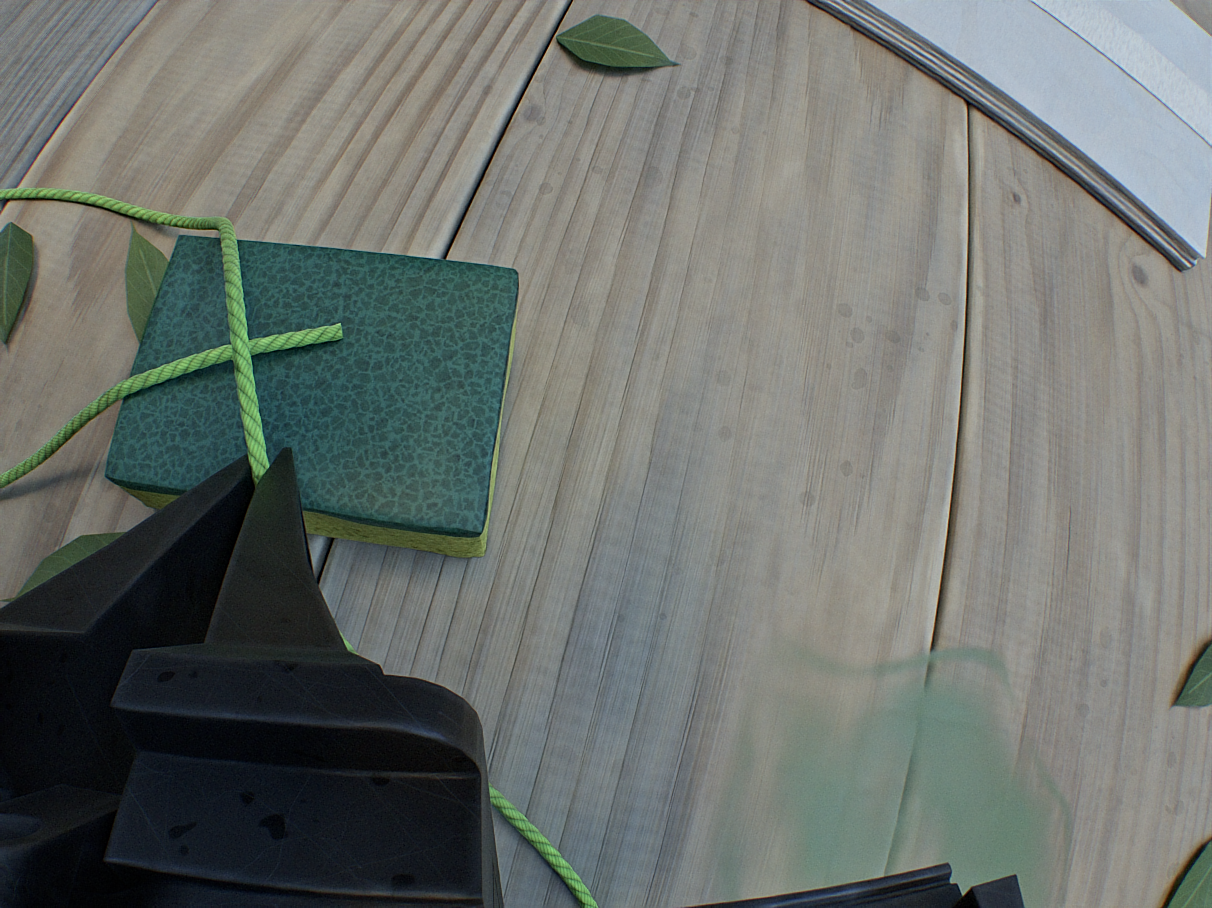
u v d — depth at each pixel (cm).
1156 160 24.1
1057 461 19.9
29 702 5.9
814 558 17.8
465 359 15.1
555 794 15.1
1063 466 19.9
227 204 18.4
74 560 14.4
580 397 18.2
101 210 17.7
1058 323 21.6
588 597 16.6
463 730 5.4
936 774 16.4
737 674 16.6
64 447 15.5
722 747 16.0
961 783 16.4
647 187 20.6
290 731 5.0
